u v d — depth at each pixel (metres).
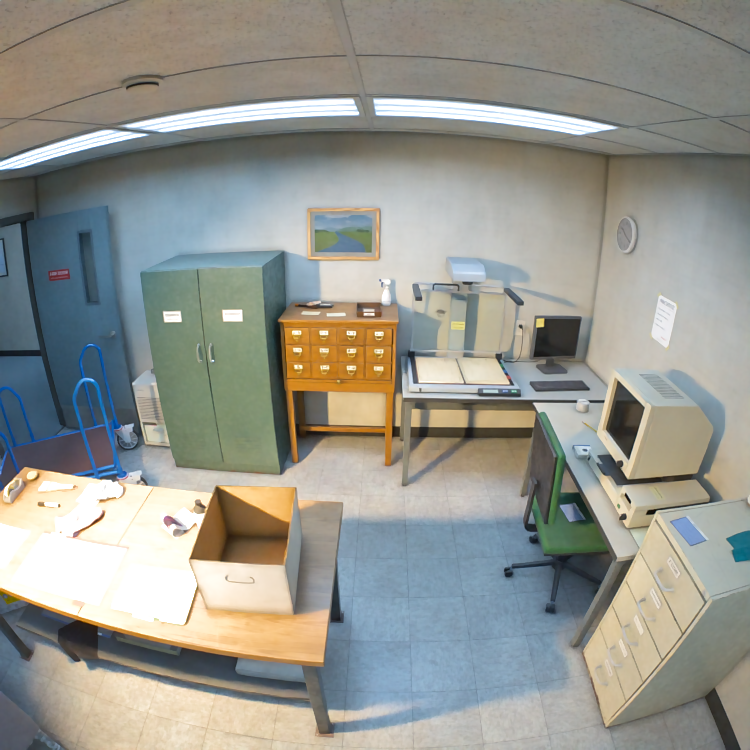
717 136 1.285
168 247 3.212
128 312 3.430
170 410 3.095
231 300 2.758
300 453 3.600
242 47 0.907
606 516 1.824
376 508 3.012
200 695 1.633
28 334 5.331
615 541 1.672
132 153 2.883
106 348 3.371
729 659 1.259
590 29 0.666
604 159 2.877
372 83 1.413
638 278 2.634
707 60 0.620
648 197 2.399
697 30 0.496
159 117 1.657
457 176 2.996
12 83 0.696
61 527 1.536
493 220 3.121
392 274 3.306
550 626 2.060
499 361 3.372
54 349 3.375
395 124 2.515
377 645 2.004
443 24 0.780
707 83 0.760
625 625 1.492
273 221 3.145
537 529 2.228
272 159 2.953
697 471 1.797
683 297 2.130
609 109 1.377
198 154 2.918
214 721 1.516
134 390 3.352
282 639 1.242
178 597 1.336
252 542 1.637
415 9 0.701
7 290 5.039
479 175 2.987
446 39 0.885
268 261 2.808
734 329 1.695
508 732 1.510
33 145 1.591
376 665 1.891
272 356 3.031
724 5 0.371
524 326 3.445
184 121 1.886
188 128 2.134
